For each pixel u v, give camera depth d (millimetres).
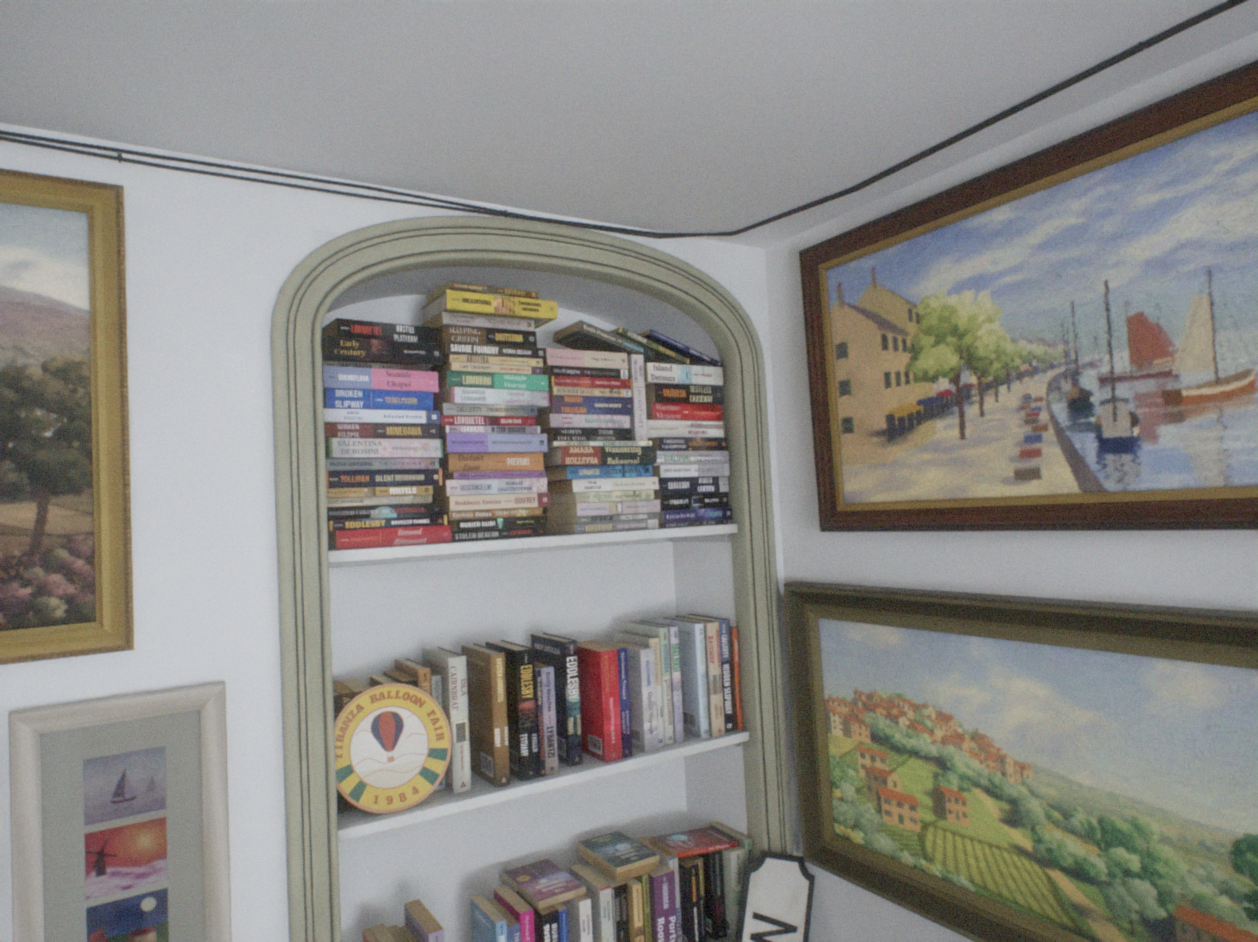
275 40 1053
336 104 1222
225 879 1296
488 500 1629
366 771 1513
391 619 1781
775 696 1924
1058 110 1359
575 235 1713
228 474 1358
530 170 1491
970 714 1534
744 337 1947
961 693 1548
